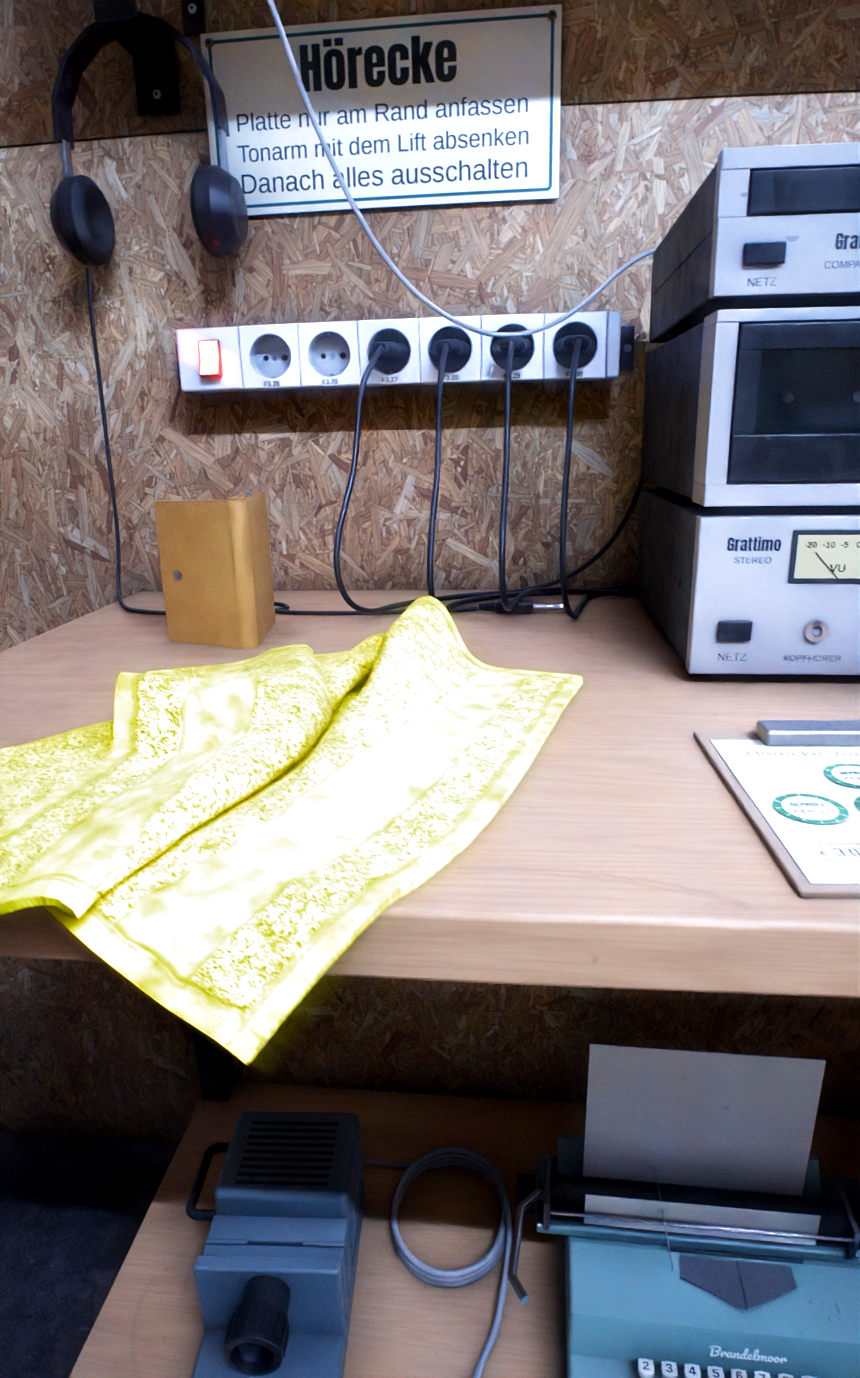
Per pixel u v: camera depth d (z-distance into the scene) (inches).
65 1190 42.35
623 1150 31.03
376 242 23.17
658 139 27.74
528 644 24.59
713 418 18.34
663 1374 26.05
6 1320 35.86
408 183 28.83
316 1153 31.63
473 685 20.10
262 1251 28.83
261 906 11.11
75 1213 41.05
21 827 12.59
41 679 22.27
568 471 26.47
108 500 33.87
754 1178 30.59
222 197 27.00
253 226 29.99
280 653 22.19
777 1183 30.51
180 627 25.69
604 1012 39.19
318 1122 33.09
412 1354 29.29
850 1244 28.79
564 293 29.60
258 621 25.17
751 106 27.14
